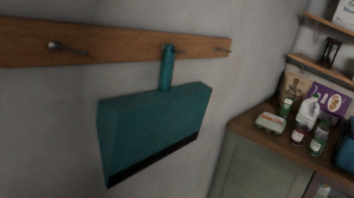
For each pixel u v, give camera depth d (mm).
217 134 884
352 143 868
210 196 1081
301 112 1109
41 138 318
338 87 1385
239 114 1018
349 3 1070
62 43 282
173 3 429
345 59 1336
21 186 320
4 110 269
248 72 909
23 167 313
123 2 343
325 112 1387
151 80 459
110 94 388
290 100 1094
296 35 1352
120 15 347
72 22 291
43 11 264
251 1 695
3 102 265
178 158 687
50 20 269
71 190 396
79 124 360
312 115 1123
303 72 1401
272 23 925
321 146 930
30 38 253
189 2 465
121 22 353
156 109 422
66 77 315
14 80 266
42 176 341
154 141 465
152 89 472
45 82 295
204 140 800
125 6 348
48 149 333
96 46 320
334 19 1109
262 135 930
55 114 322
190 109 532
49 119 317
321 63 1219
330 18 1286
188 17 480
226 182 1046
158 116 438
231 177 1031
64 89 319
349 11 1078
